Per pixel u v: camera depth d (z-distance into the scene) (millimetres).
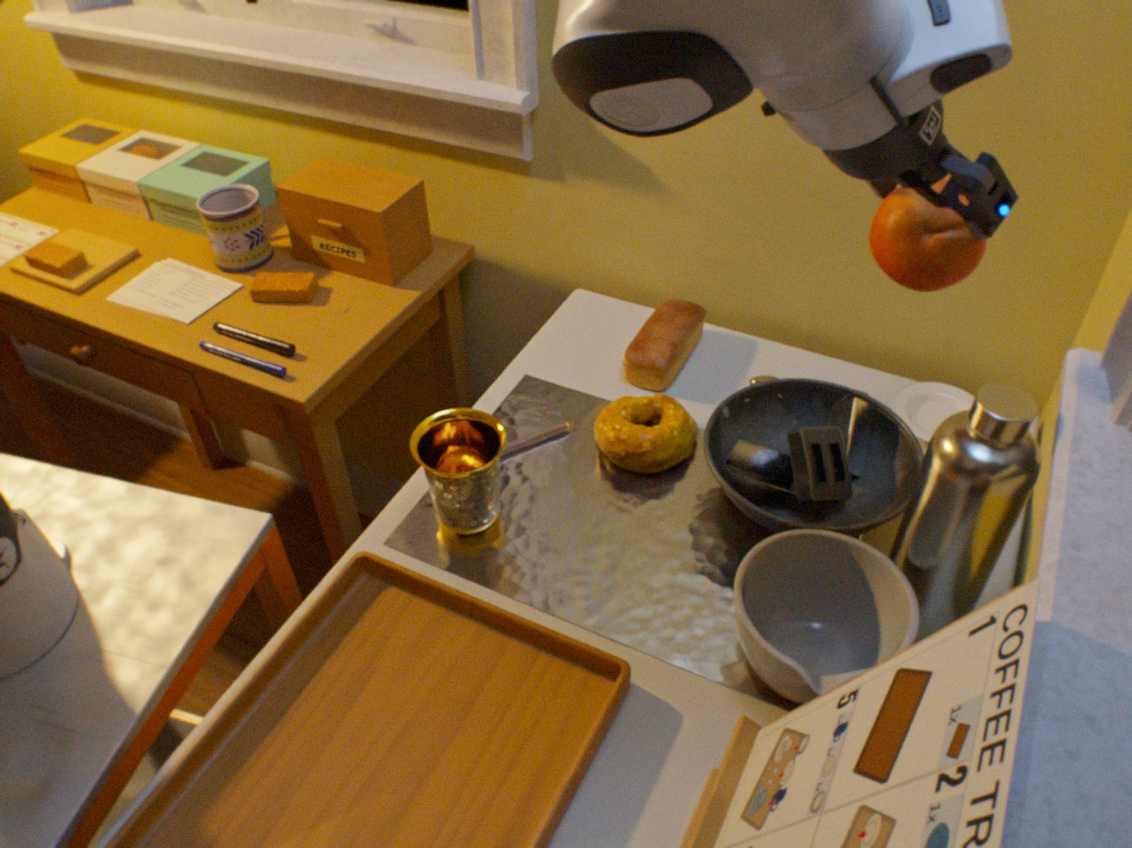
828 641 790
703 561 870
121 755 729
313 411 1099
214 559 871
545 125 1128
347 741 726
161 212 1345
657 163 1088
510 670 775
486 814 680
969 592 730
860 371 1082
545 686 762
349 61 1179
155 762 1159
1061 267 936
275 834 669
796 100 473
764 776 646
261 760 714
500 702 752
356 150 1304
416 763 711
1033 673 482
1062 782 432
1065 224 906
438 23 1176
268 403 1088
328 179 1211
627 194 1136
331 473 1174
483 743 724
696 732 736
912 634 692
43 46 1486
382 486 1827
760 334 1175
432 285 1226
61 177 1414
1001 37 447
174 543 887
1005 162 897
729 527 902
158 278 1244
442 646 794
